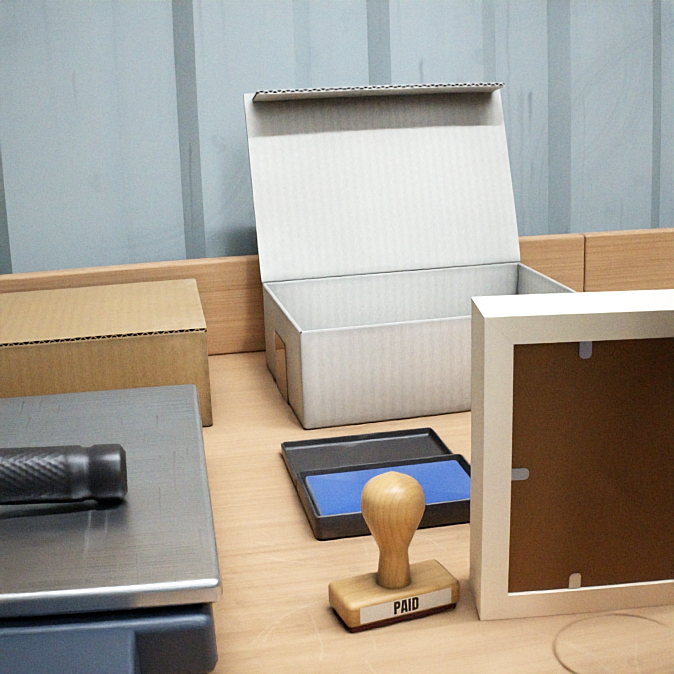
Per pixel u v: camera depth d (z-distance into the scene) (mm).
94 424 665
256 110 947
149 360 794
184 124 1030
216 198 1044
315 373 792
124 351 789
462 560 595
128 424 664
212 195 1042
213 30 1001
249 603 556
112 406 698
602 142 1105
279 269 943
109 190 1027
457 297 982
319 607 550
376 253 962
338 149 960
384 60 1044
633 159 1116
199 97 1015
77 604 460
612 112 1098
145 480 578
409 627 528
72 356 783
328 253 953
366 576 547
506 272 987
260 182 944
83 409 694
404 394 813
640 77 1094
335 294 955
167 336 792
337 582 541
